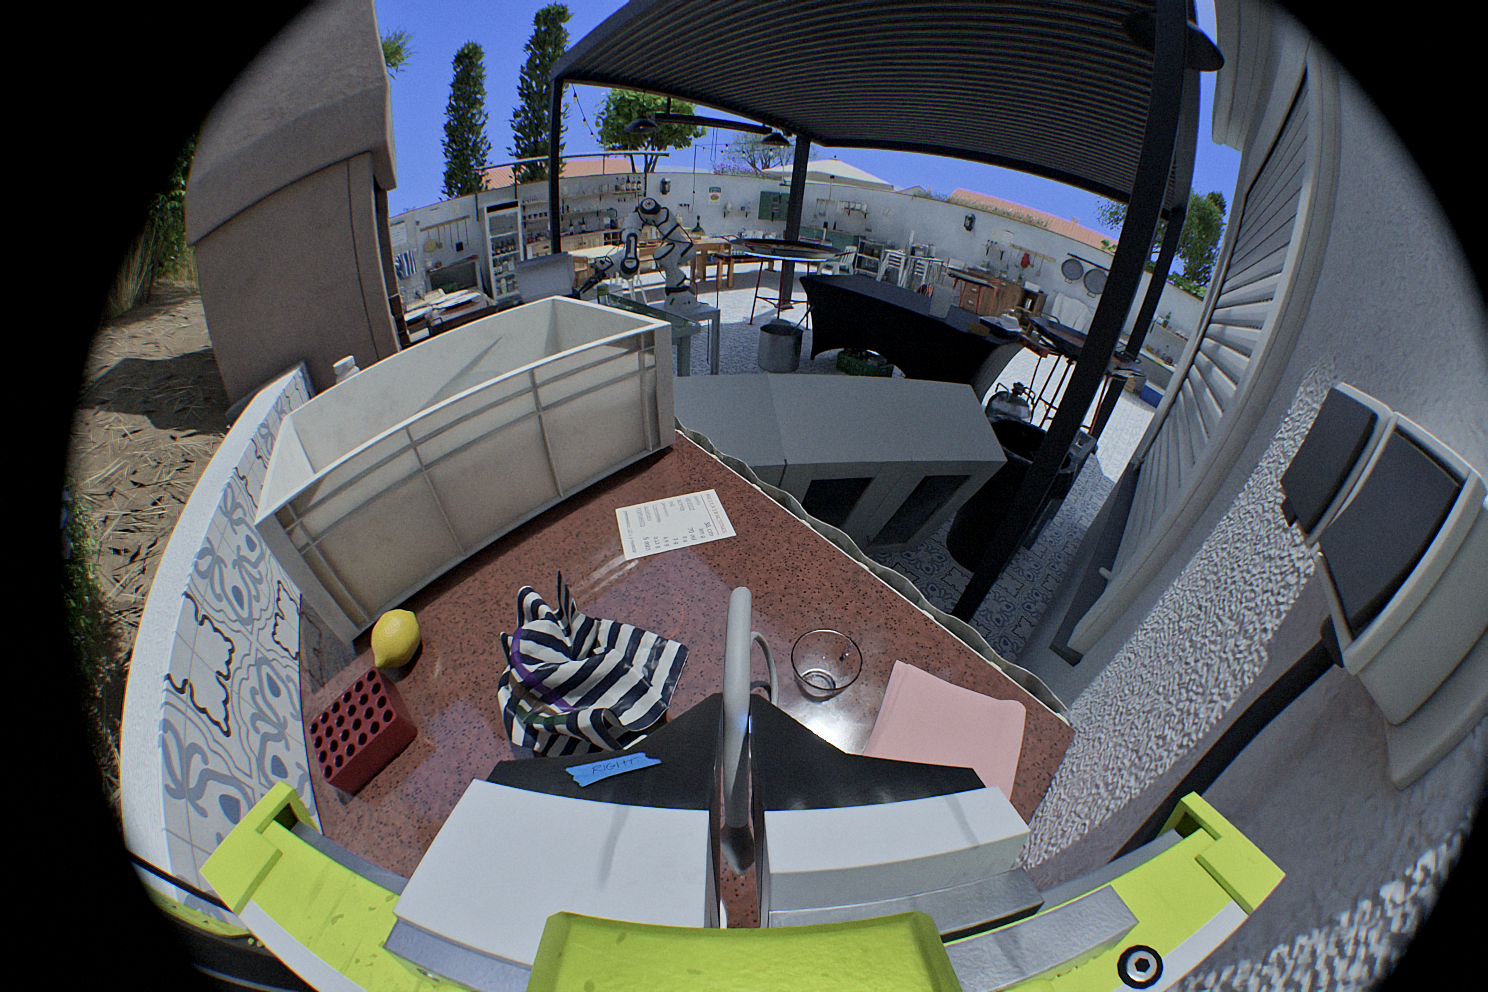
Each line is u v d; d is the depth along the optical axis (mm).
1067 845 235
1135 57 517
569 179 4887
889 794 61
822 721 403
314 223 369
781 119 3071
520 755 330
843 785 63
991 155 2661
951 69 1363
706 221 7269
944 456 1279
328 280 504
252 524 272
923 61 1366
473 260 4411
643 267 6588
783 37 1346
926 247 5198
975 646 516
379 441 307
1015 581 1940
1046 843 268
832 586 530
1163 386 5150
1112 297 719
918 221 6782
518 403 448
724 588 510
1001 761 361
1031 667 1080
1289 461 198
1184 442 600
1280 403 240
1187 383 846
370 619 371
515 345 687
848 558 567
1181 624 307
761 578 527
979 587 1428
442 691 354
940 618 532
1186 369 902
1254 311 338
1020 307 6030
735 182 6997
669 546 546
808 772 68
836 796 60
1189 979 52
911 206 6678
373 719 272
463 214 4044
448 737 321
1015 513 1205
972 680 450
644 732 372
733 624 120
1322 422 92
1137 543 619
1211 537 332
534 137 5141
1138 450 1704
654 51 1487
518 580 476
